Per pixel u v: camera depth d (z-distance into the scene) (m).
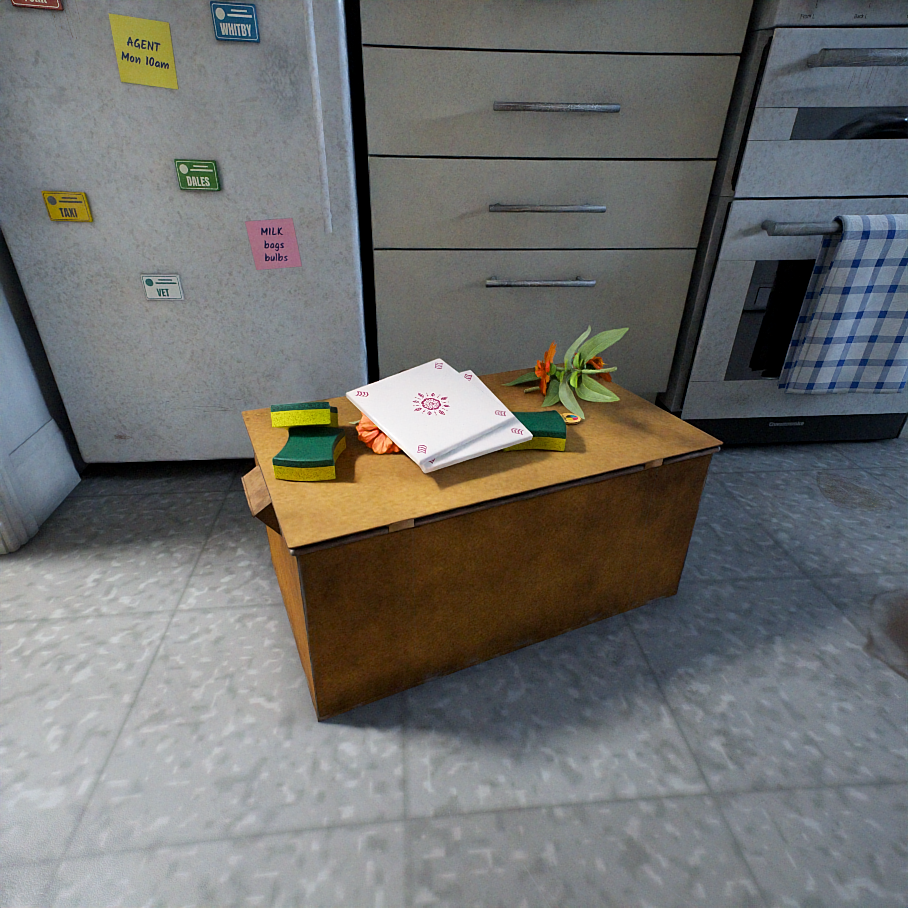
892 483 1.237
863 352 1.130
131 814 0.626
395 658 0.726
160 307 1.029
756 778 0.672
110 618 0.863
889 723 0.740
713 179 1.100
